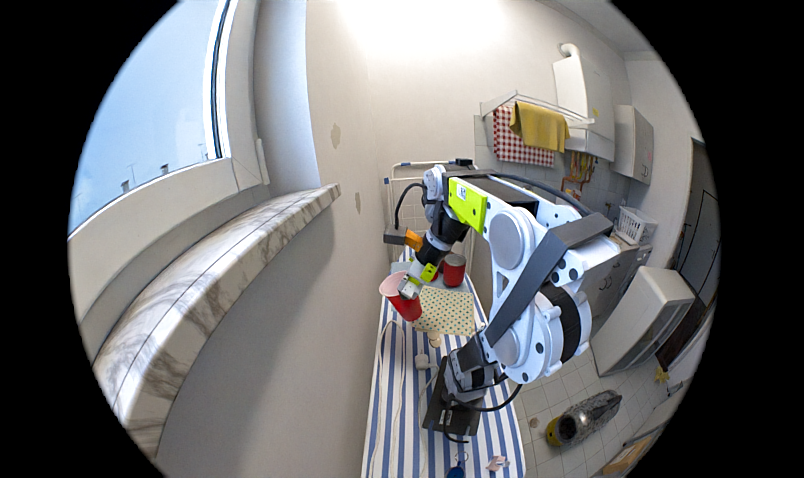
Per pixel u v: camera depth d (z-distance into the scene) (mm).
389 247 1388
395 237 356
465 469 171
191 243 156
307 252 284
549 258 80
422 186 317
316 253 316
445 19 540
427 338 513
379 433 275
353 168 568
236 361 112
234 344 116
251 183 264
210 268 102
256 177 276
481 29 545
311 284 289
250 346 136
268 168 318
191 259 121
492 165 1040
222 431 55
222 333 106
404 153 1053
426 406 332
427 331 534
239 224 198
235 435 65
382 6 497
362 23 565
